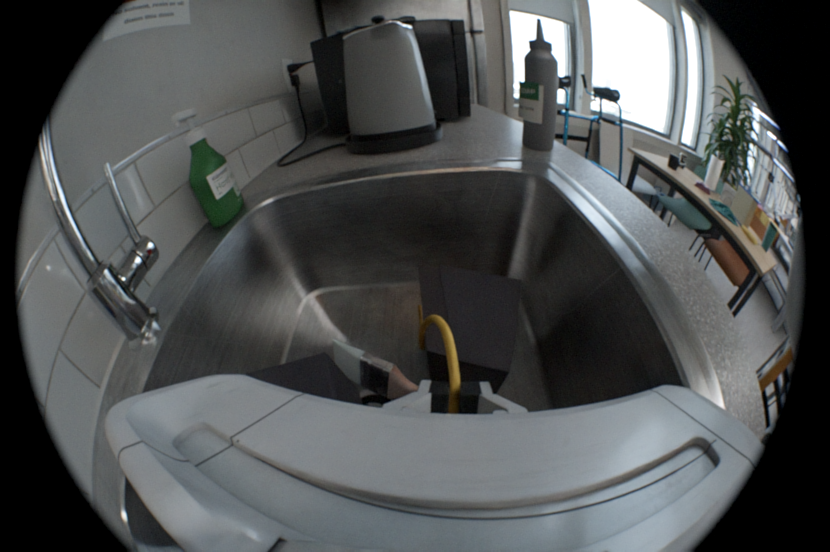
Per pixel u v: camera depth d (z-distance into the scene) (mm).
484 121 509
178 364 139
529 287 301
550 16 835
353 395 226
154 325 134
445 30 345
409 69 280
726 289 817
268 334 283
